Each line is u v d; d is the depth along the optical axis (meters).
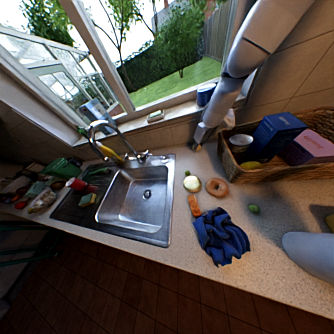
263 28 0.130
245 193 0.326
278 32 0.130
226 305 0.677
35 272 1.329
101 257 1.154
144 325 0.745
